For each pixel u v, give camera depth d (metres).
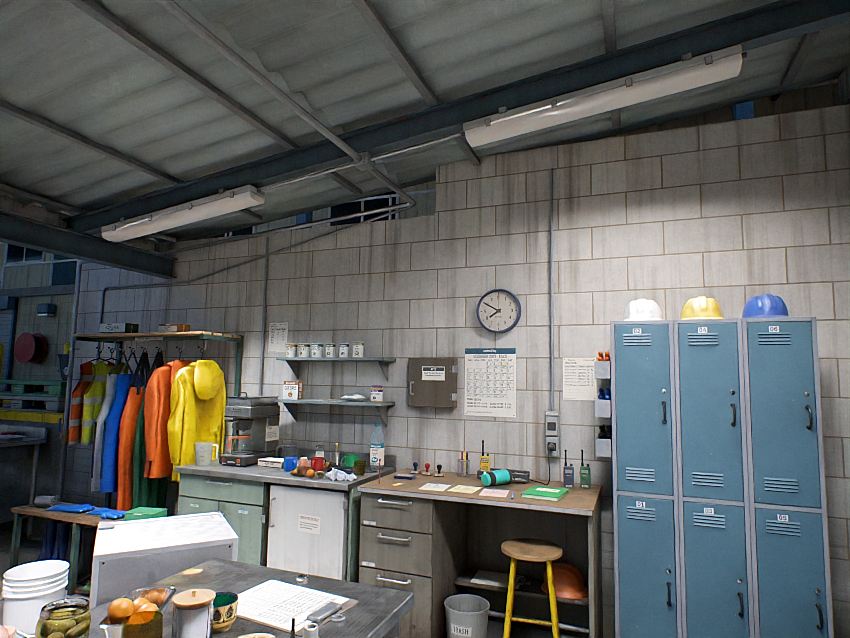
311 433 3.893
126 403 4.047
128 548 1.908
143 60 2.398
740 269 2.982
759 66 2.879
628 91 2.458
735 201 3.024
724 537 2.498
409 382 3.555
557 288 3.343
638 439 2.674
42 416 4.963
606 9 2.243
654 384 2.672
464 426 3.476
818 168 2.892
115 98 2.590
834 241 2.833
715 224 3.051
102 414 4.124
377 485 2.995
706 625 2.490
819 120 2.913
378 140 2.992
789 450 2.438
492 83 2.813
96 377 4.188
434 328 3.620
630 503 2.659
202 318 4.378
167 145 3.120
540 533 3.217
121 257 4.102
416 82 2.626
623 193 3.253
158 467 3.807
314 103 2.802
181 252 4.535
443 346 3.584
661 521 2.601
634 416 2.691
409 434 3.611
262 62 2.450
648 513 2.625
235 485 3.344
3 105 2.510
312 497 3.144
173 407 3.733
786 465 2.437
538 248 3.412
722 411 2.551
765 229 2.956
